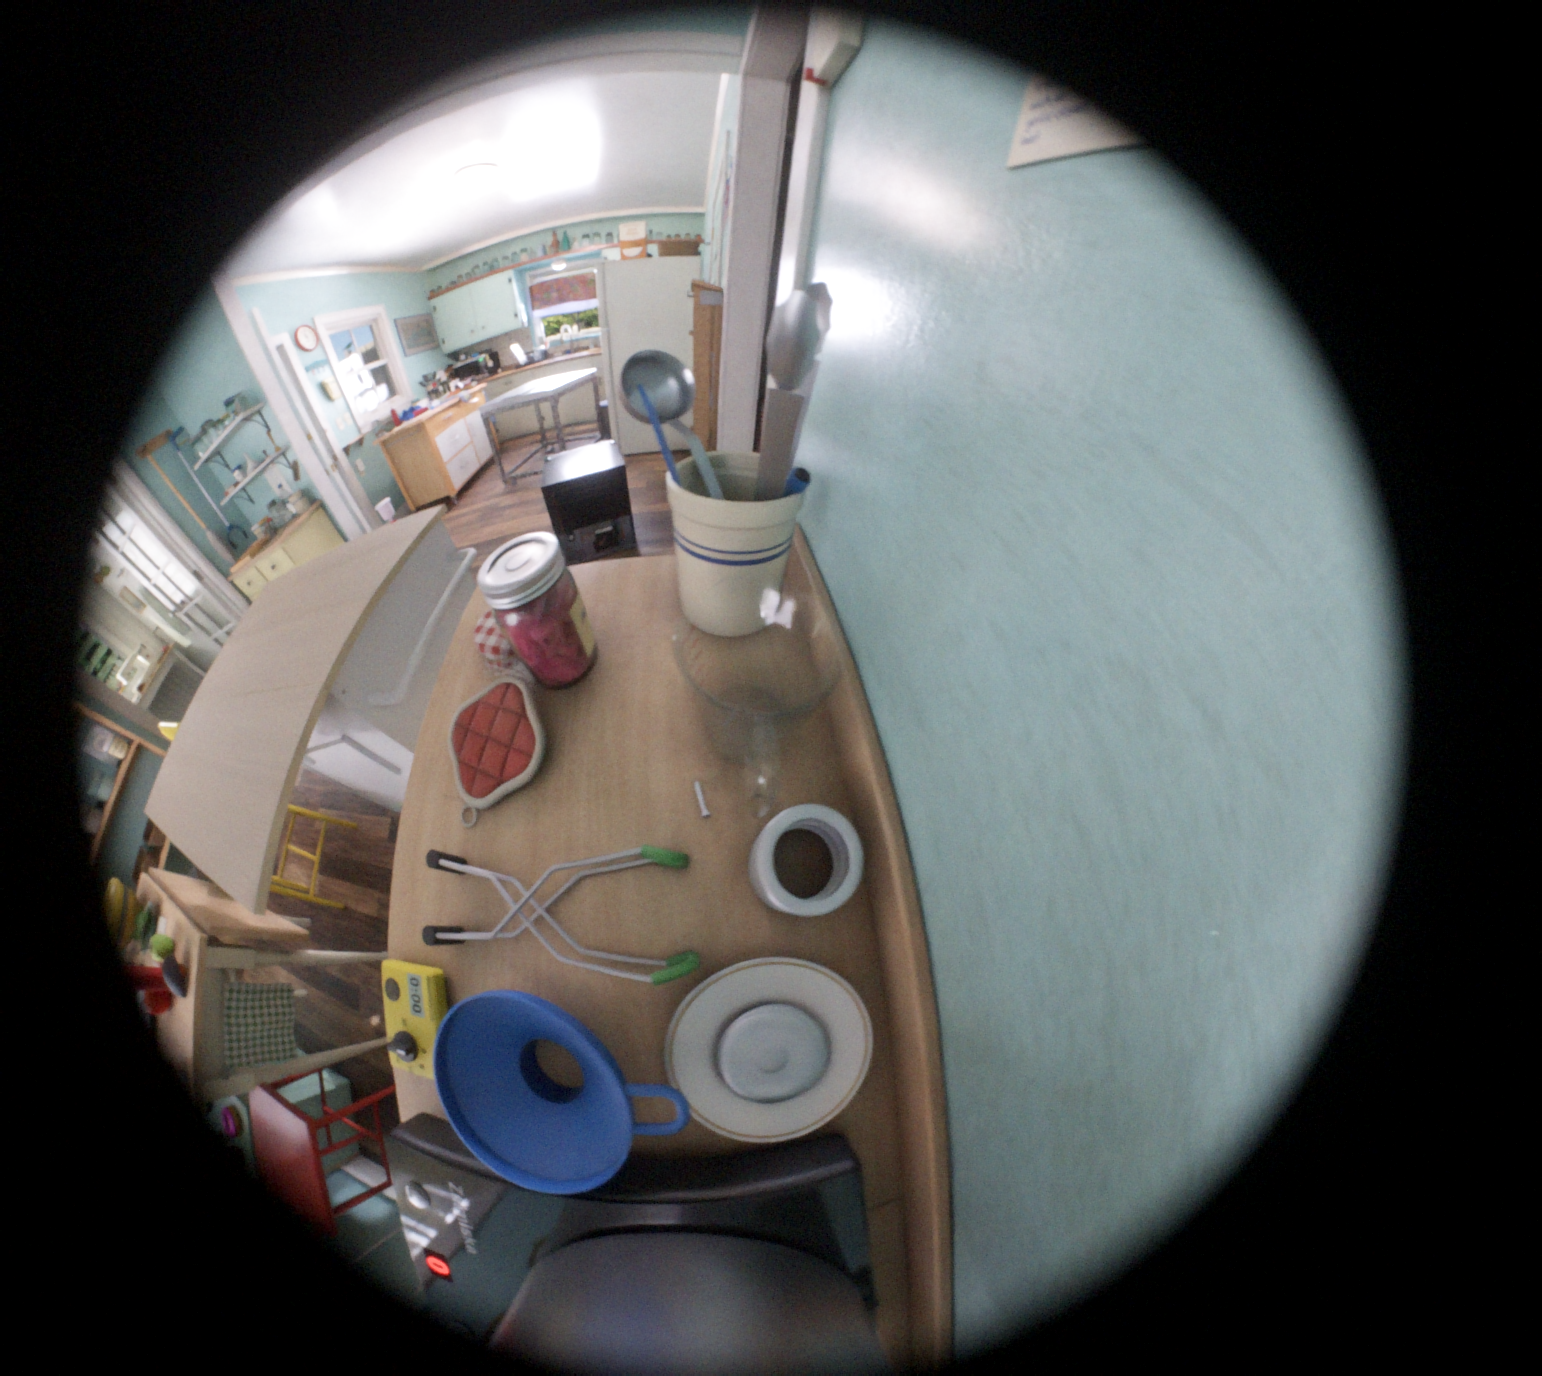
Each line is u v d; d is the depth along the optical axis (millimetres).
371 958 538
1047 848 98
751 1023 166
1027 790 113
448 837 223
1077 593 82
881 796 225
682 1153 118
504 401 1615
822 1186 79
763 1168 98
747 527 242
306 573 338
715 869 243
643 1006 183
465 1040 111
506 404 1640
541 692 307
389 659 359
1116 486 55
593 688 314
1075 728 89
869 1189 95
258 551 594
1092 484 64
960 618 153
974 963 129
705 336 877
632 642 345
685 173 772
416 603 414
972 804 150
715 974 187
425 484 1887
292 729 182
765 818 266
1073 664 89
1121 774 68
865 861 242
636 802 264
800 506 258
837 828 214
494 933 163
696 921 221
